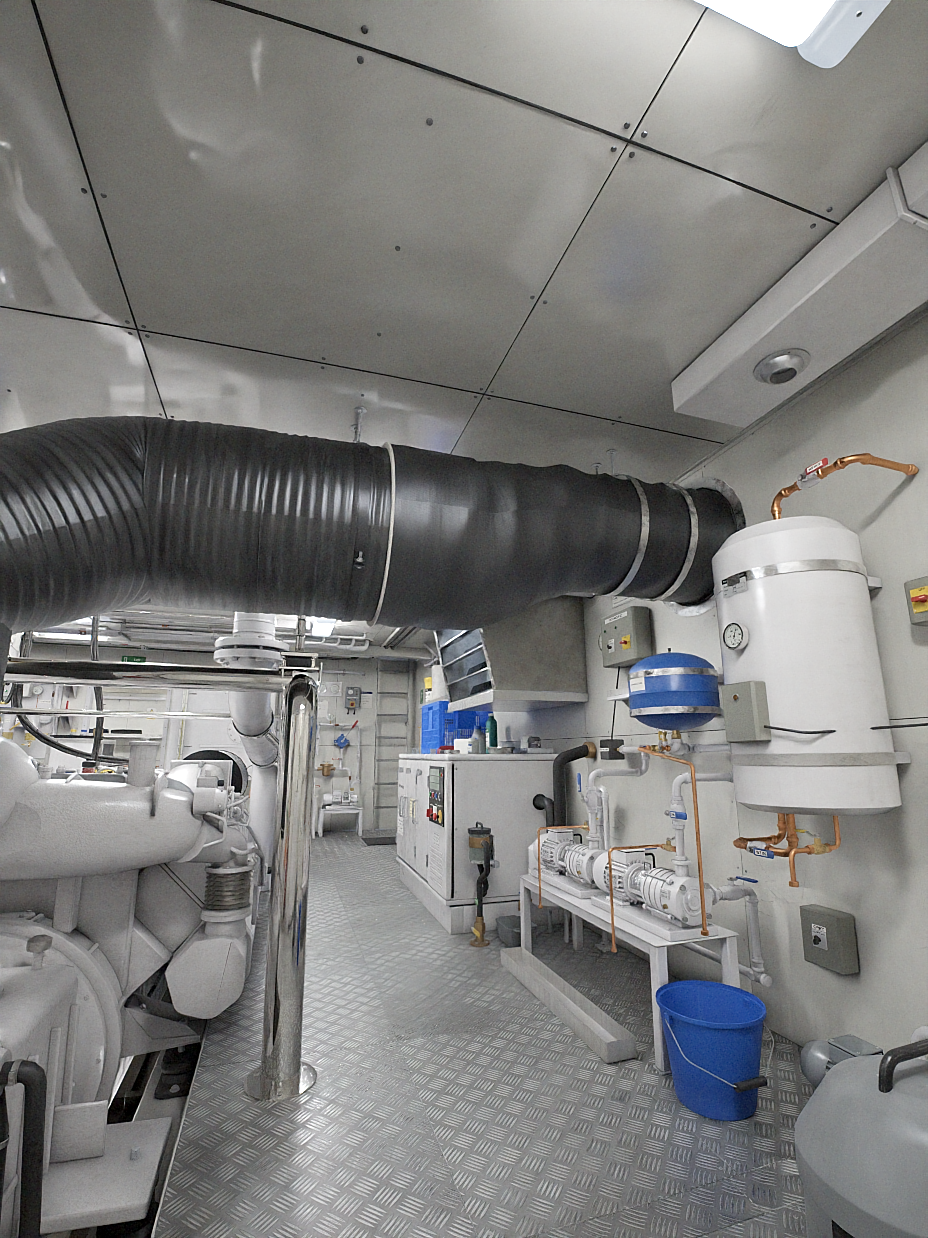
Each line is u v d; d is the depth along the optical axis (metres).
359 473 1.753
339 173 1.203
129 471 1.521
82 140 1.115
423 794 3.603
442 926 3.110
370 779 7.171
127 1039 1.893
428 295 1.544
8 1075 1.058
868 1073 0.823
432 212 1.297
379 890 3.930
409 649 6.780
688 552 2.165
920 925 1.462
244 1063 1.692
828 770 1.375
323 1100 1.513
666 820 2.510
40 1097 1.081
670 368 1.839
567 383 1.921
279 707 6.952
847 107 1.052
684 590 2.292
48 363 1.792
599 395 1.985
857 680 1.415
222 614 5.159
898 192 1.144
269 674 1.876
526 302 1.569
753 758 1.504
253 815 3.940
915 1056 0.803
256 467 1.655
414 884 3.803
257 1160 1.271
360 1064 1.700
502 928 2.847
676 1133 1.367
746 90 1.031
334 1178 1.219
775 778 1.444
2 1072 1.064
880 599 1.642
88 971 1.658
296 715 1.788
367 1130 1.389
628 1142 1.338
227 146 1.140
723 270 1.450
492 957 2.630
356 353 1.774
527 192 1.248
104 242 1.358
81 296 1.524
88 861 1.558
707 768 2.289
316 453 1.752
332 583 1.773
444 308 1.591
